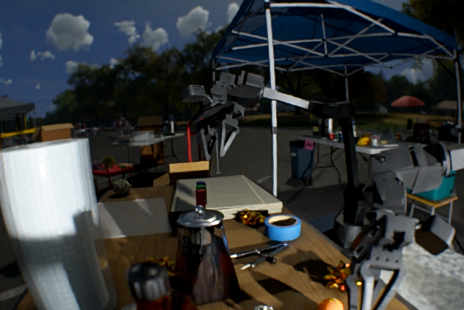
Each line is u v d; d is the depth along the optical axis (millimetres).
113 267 531
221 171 5225
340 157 6287
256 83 645
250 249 621
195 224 409
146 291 159
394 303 342
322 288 436
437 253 240
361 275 217
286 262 548
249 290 456
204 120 684
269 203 855
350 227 709
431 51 2797
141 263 182
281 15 3834
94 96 42921
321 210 2827
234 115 616
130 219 833
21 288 1282
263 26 4064
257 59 4904
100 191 3963
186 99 600
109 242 657
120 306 397
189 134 2328
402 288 479
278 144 9603
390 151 305
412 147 290
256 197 925
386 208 272
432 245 242
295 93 31648
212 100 626
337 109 657
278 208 860
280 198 3365
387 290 202
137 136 4083
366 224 703
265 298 428
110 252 601
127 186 1115
